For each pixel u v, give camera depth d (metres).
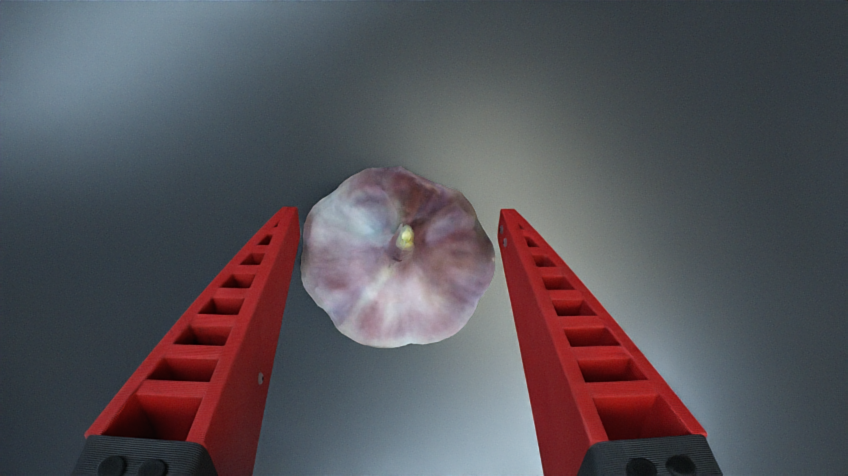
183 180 0.272
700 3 0.275
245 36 0.264
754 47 0.280
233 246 0.278
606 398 0.089
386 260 0.139
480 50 0.273
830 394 0.314
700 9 0.276
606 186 0.286
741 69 0.282
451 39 0.271
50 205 0.269
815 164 0.292
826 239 0.299
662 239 0.292
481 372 0.296
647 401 0.090
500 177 0.282
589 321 0.108
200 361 0.094
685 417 0.084
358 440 0.297
